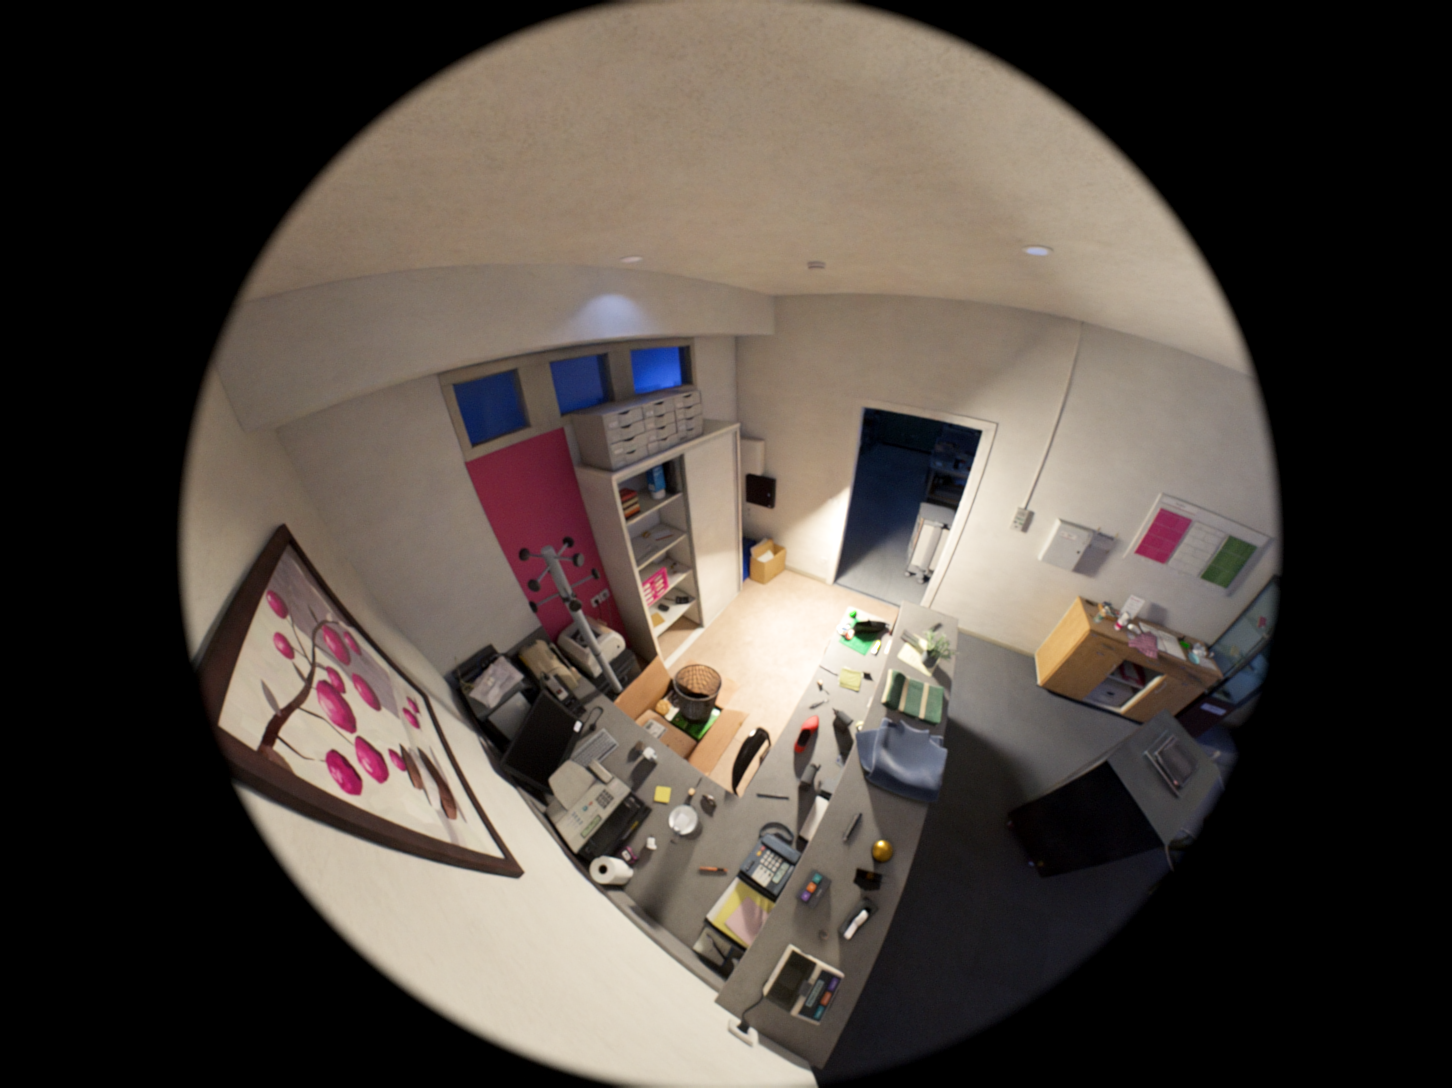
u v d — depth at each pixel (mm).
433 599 1389
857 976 539
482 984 187
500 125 251
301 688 308
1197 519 1204
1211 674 1117
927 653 1546
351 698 455
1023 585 2393
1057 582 2173
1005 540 2347
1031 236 573
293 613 392
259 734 173
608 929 614
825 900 763
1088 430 1583
